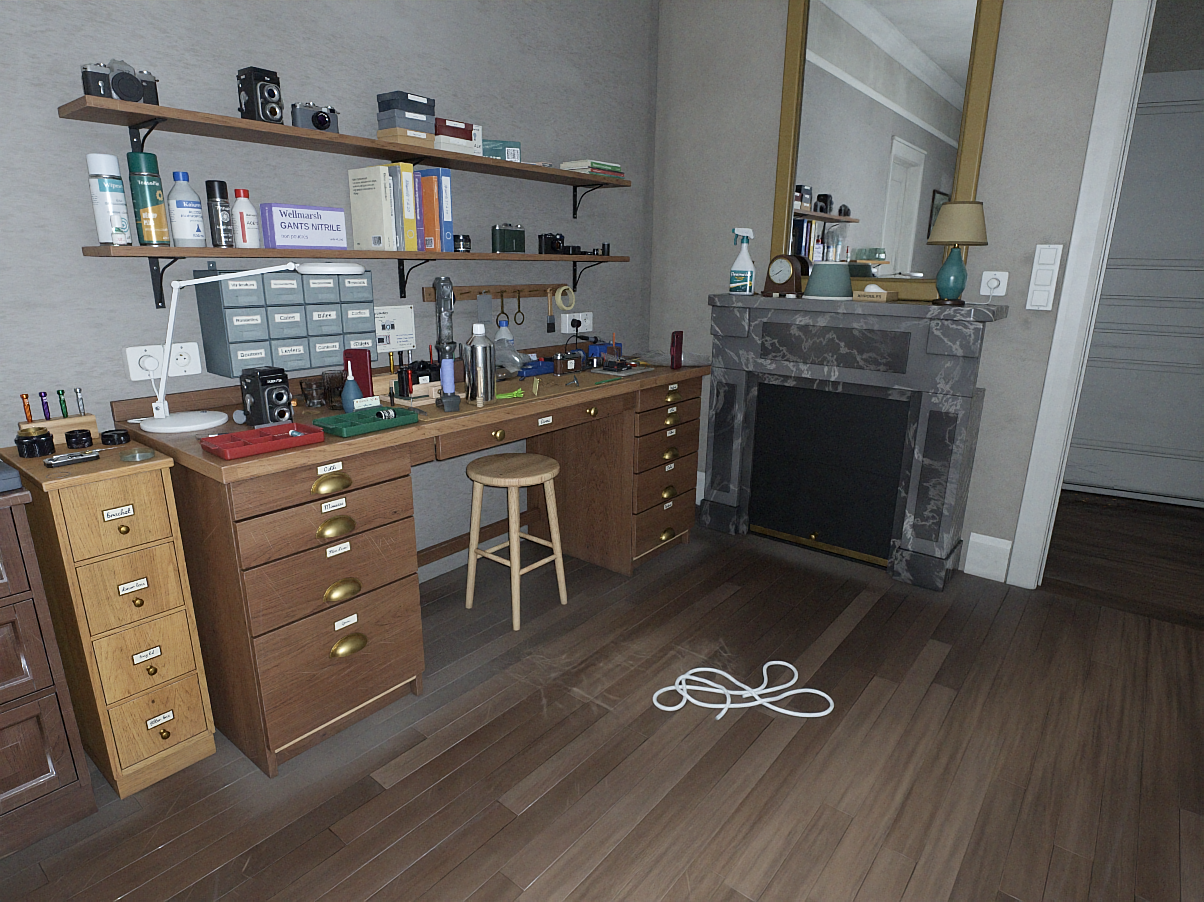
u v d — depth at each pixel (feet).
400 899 4.274
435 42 7.285
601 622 7.647
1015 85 7.598
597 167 8.768
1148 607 8.112
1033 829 4.864
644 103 10.190
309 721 5.351
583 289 9.888
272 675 5.031
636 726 5.933
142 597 4.863
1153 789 5.241
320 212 6.341
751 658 6.984
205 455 4.655
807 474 9.464
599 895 4.328
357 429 5.220
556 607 7.965
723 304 9.339
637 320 11.050
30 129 4.854
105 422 5.566
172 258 5.729
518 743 5.701
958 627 7.627
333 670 5.441
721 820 4.932
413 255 6.814
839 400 8.943
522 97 8.356
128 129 5.316
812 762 5.524
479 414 6.053
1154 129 10.626
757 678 6.647
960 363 7.801
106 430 5.581
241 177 6.034
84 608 4.602
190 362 5.884
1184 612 7.997
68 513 4.418
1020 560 8.552
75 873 4.389
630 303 10.822
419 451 5.796
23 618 4.330
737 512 10.070
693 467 9.396
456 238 7.437
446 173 6.971
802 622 7.701
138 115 4.890
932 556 8.445
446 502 8.603
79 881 4.333
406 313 7.631
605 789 5.213
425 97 6.759
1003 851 4.677
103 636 4.707
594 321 10.213
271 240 6.070
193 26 5.524
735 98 9.628
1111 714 6.139
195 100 5.639
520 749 5.631
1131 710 6.198
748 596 8.290
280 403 5.334
